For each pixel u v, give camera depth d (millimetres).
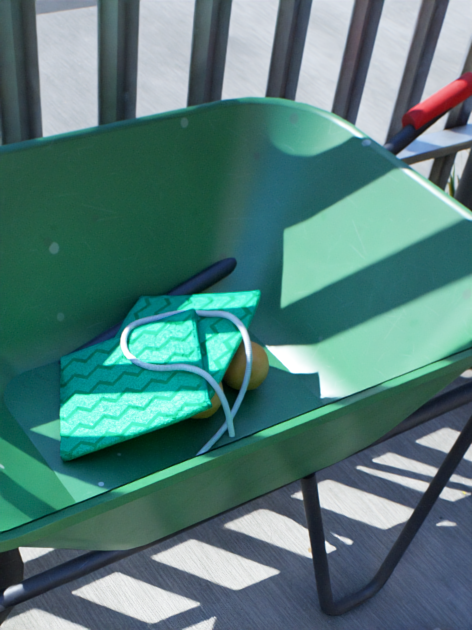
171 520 936
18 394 1143
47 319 1171
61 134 1075
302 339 1227
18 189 1068
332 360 1198
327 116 1175
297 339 1230
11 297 1129
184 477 765
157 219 1188
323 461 1044
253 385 1165
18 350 1164
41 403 1137
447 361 883
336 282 1185
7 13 1052
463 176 1574
